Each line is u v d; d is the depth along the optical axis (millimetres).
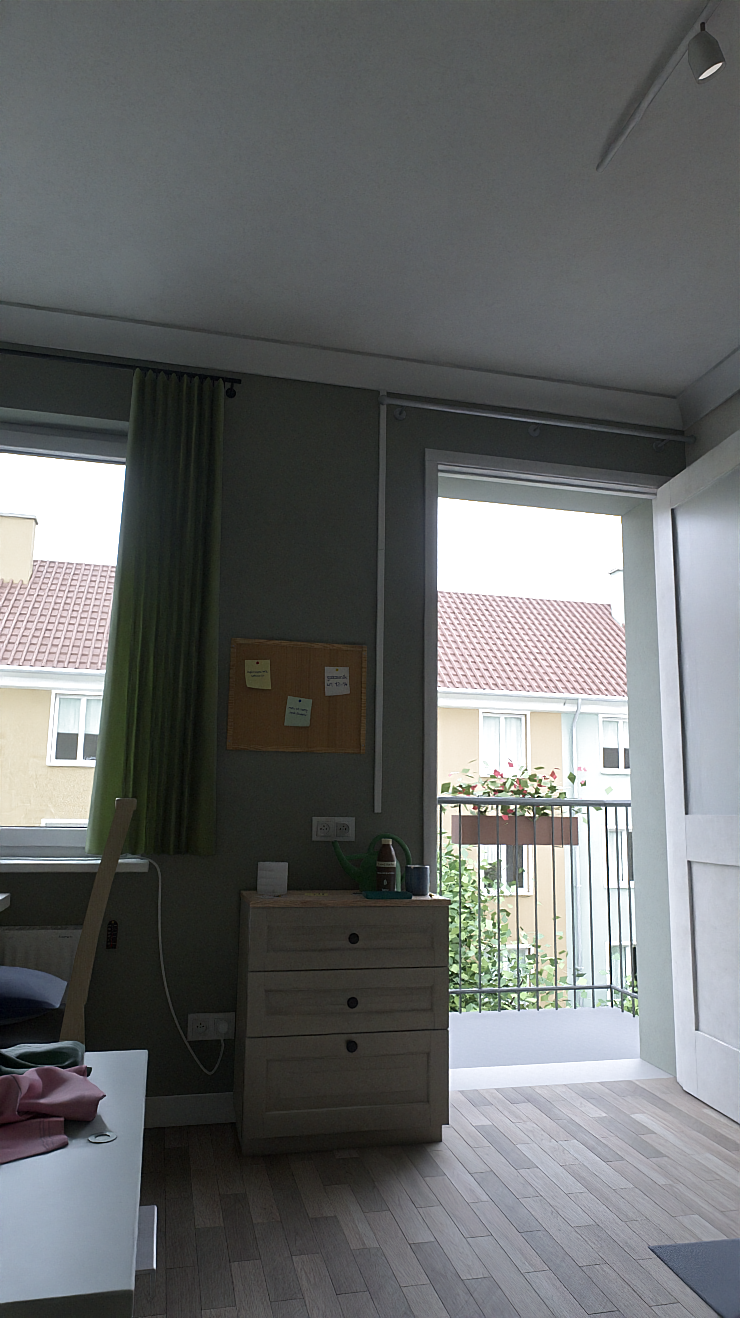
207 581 2950
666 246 2621
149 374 2959
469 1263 1939
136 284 2855
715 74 1849
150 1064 2769
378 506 3259
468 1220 2143
